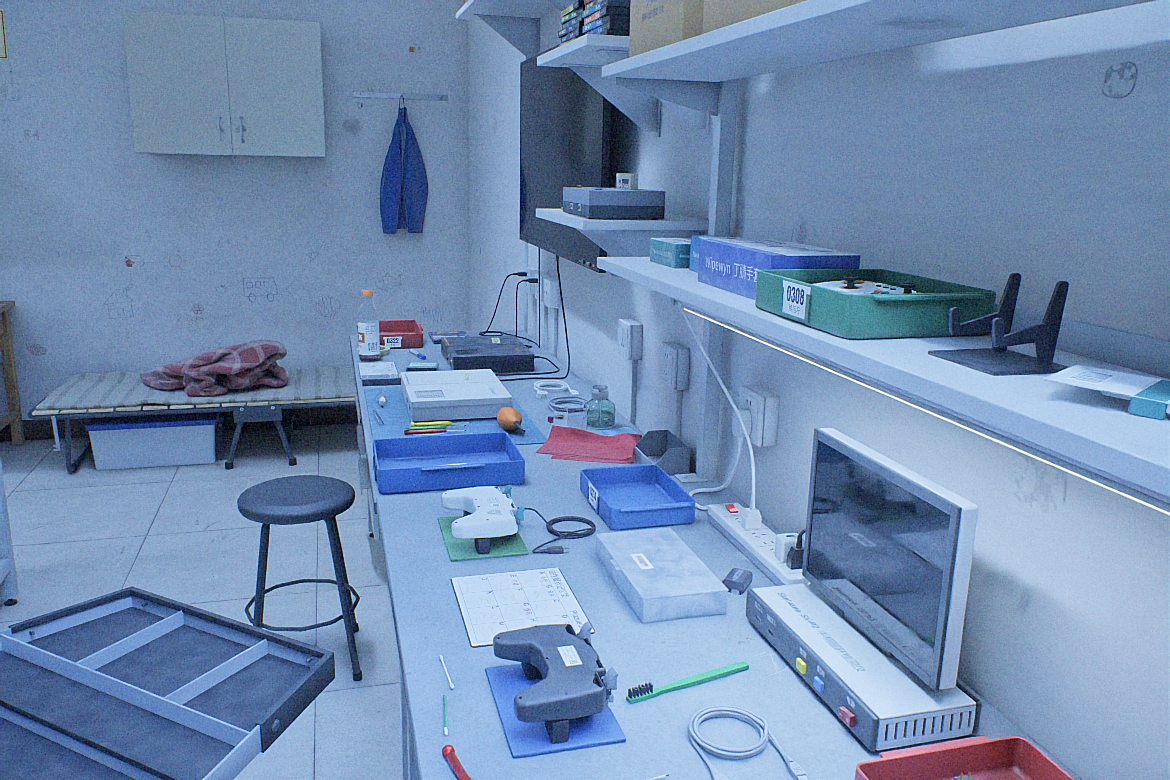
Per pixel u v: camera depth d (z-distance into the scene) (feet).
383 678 8.145
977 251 3.441
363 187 15.083
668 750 3.091
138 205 14.256
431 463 6.216
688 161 6.126
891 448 4.028
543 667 3.284
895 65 3.881
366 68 14.673
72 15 13.440
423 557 4.545
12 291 14.069
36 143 13.696
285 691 3.705
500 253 12.923
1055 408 2.144
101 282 14.370
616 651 3.710
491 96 13.074
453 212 15.565
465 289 15.926
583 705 3.081
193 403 13.157
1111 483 1.971
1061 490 3.092
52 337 14.366
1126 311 2.809
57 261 14.137
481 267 14.576
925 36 3.256
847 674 3.304
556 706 3.051
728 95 5.207
